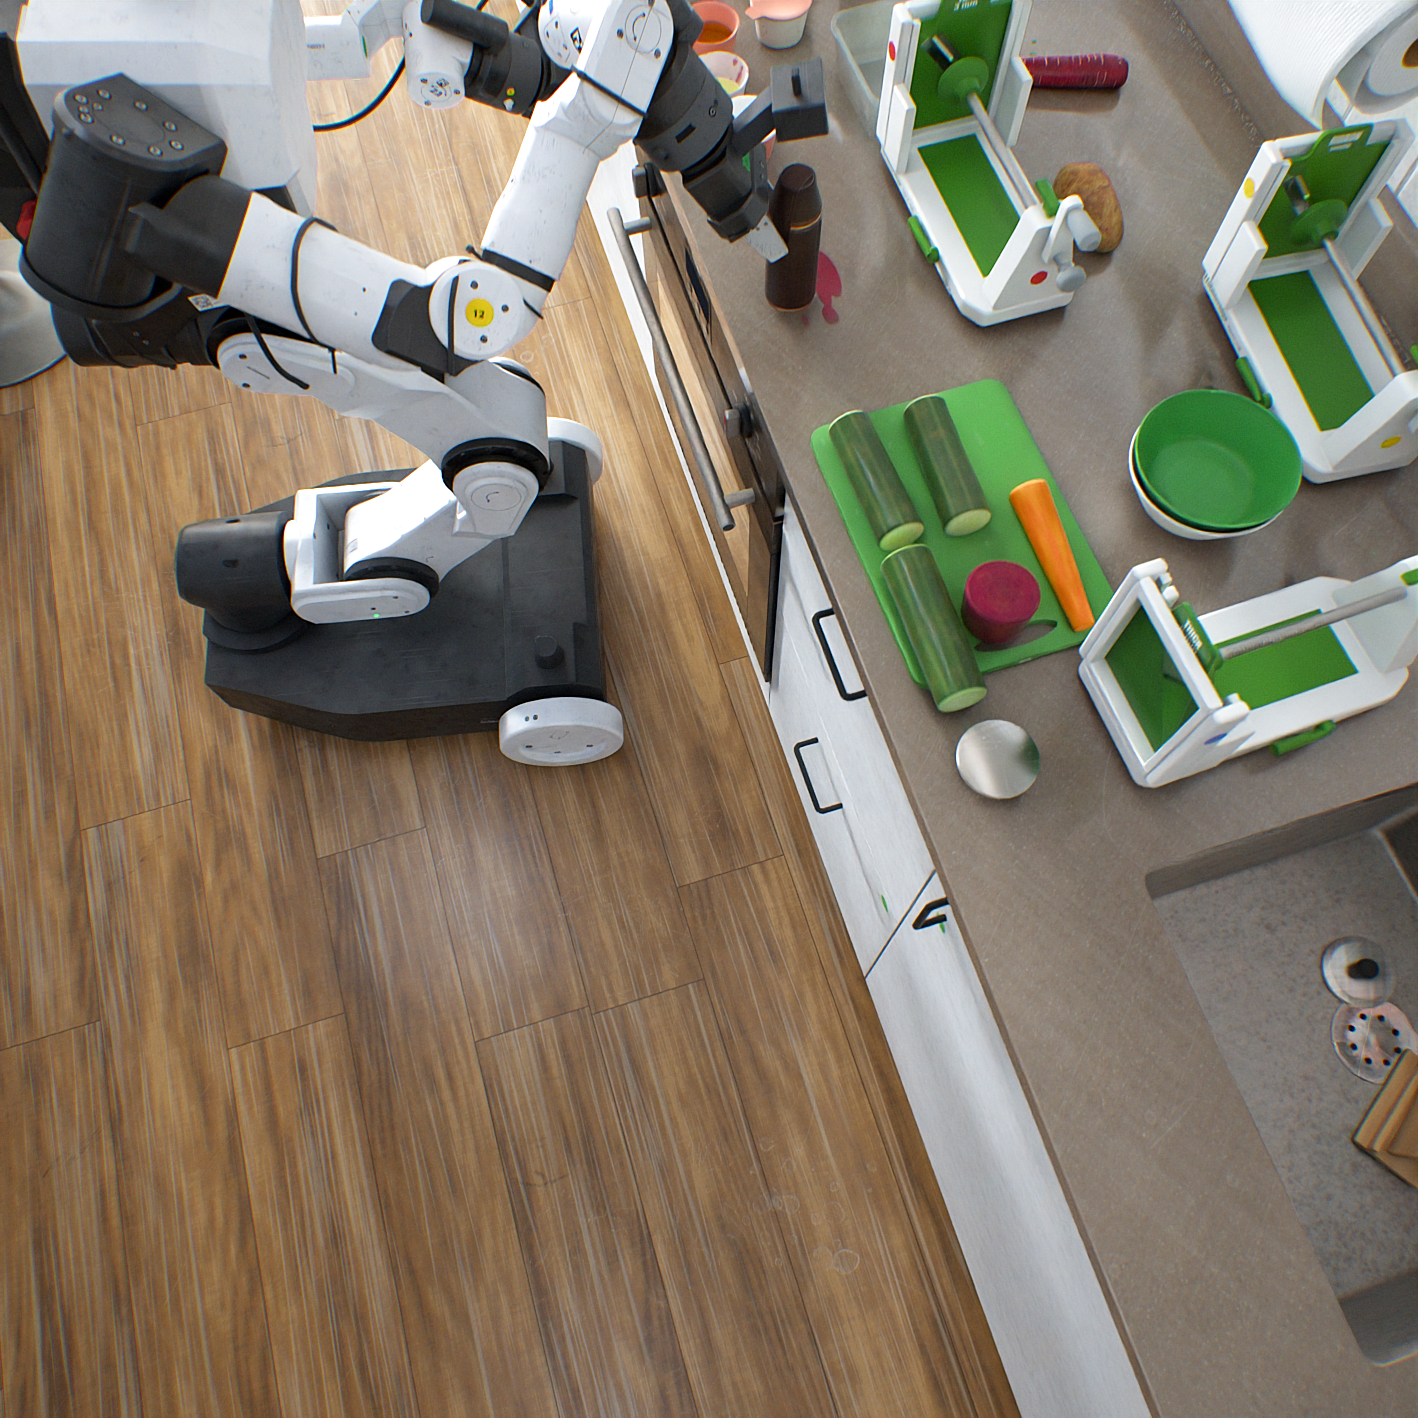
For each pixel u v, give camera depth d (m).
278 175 1.041
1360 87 1.105
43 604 2.151
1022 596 1.058
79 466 2.266
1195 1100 0.947
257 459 2.268
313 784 2.013
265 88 0.980
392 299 0.964
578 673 1.860
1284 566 1.134
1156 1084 0.952
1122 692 1.036
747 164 1.095
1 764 2.032
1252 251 1.140
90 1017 1.866
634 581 2.158
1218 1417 0.862
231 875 1.953
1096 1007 0.976
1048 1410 1.375
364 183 2.538
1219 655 0.958
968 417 1.191
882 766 1.253
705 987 1.876
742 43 1.414
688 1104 1.808
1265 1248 0.905
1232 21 1.339
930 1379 1.663
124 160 0.849
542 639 1.838
